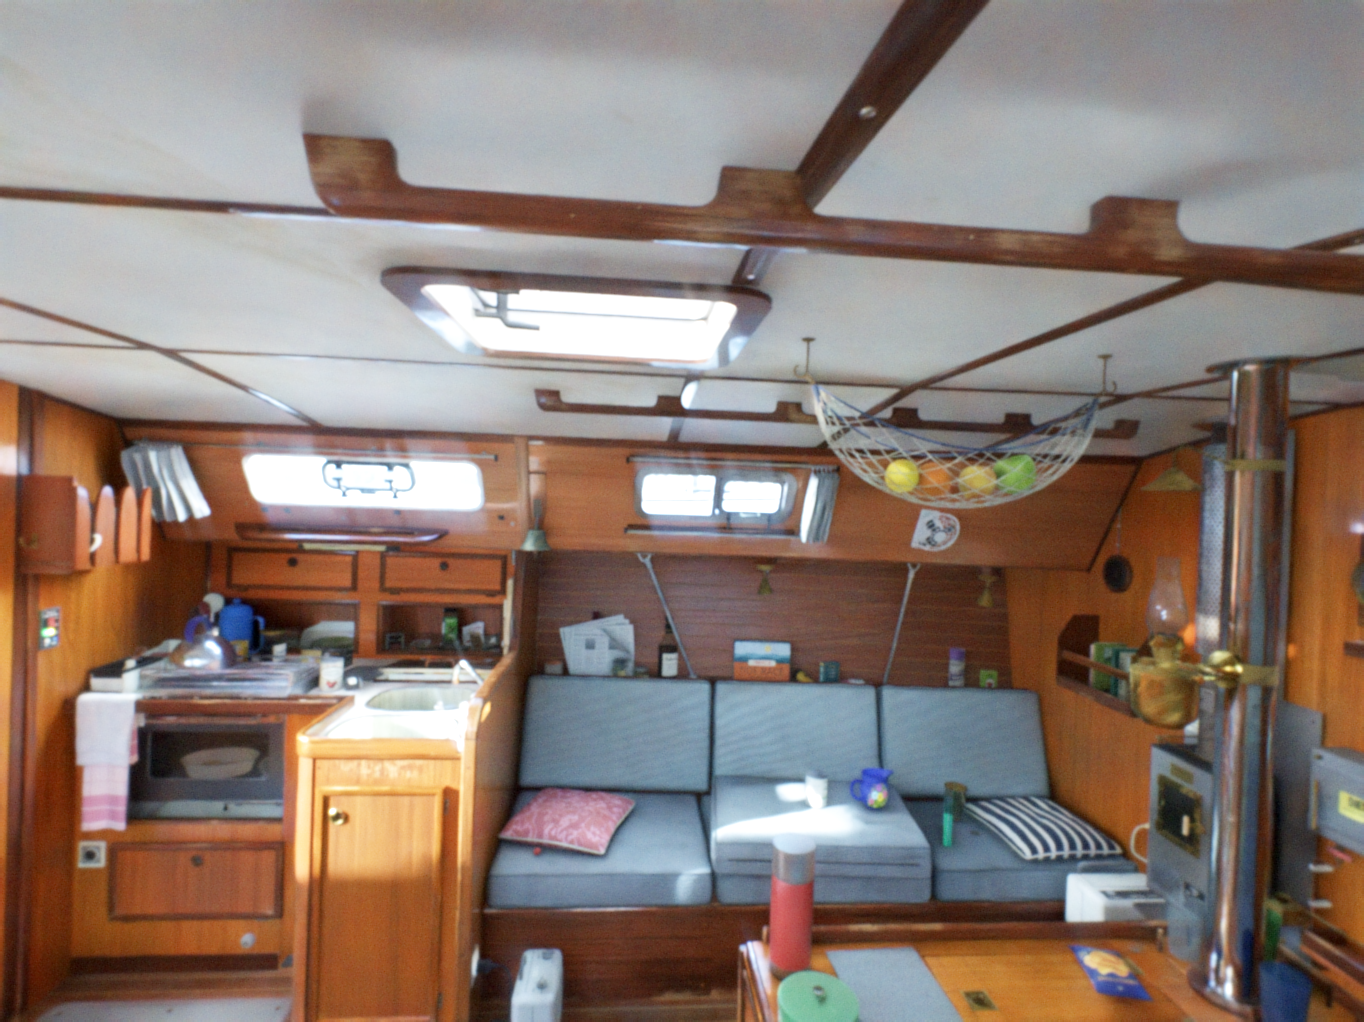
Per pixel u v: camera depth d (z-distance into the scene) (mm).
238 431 2382
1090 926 1472
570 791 2585
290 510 2565
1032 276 862
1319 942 1625
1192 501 2174
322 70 433
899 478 1231
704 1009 2173
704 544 2750
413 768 1916
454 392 1903
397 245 834
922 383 1627
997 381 1592
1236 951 1285
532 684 2861
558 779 2757
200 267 949
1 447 1903
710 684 2987
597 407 1840
